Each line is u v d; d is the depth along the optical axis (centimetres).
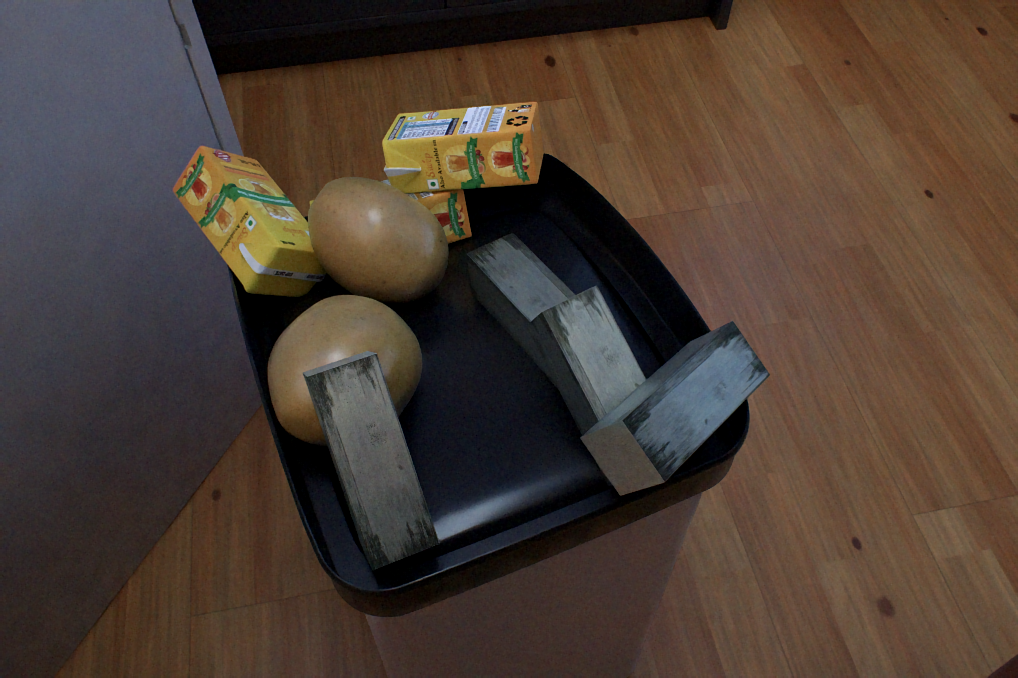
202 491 95.0
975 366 105.0
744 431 46.3
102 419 75.9
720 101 133.9
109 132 64.8
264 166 125.2
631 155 126.8
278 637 85.7
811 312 109.8
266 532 92.2
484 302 55.5
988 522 93.1
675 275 113.3
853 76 137.6
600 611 61.6
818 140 128.7
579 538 45.7
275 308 60.8
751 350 45.2
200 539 91.7
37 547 74.2
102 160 65.2
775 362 105.2
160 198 72.5
